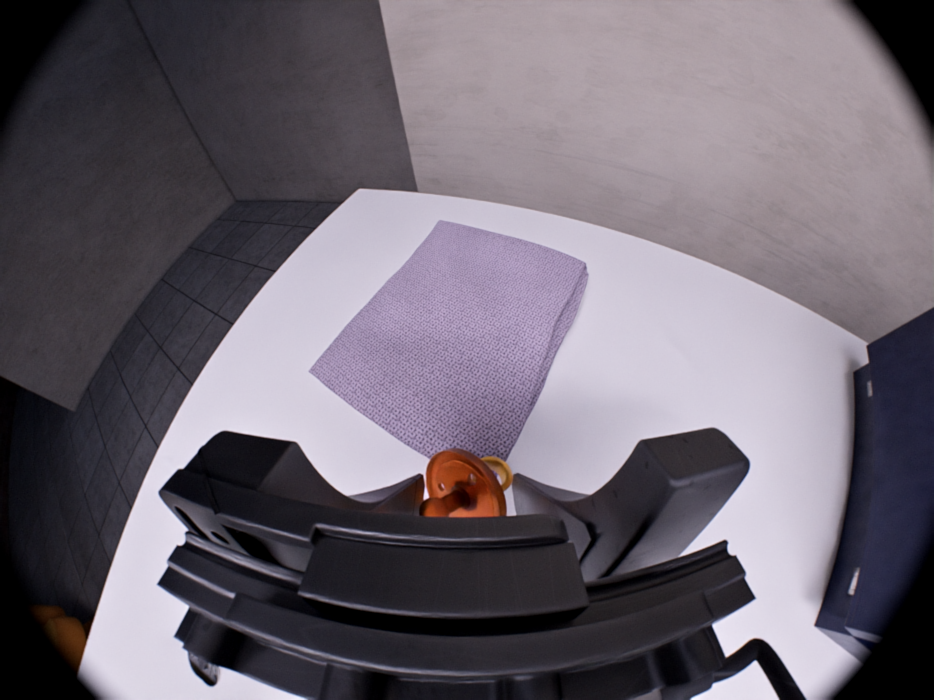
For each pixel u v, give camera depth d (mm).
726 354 257
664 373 256
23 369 689
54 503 699
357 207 461
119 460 965
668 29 203
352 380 240
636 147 384
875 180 144
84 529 670
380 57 983
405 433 214
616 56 274
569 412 247
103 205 1142
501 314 272
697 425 222
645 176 419
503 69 360
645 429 229
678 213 441
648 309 299
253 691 104
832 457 162
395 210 440
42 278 783
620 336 284
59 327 989
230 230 2124
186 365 1316
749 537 153
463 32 319
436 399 230
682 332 279
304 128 1476
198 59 1006
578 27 259
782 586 114
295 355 304
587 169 463
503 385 236
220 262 1848
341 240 412
